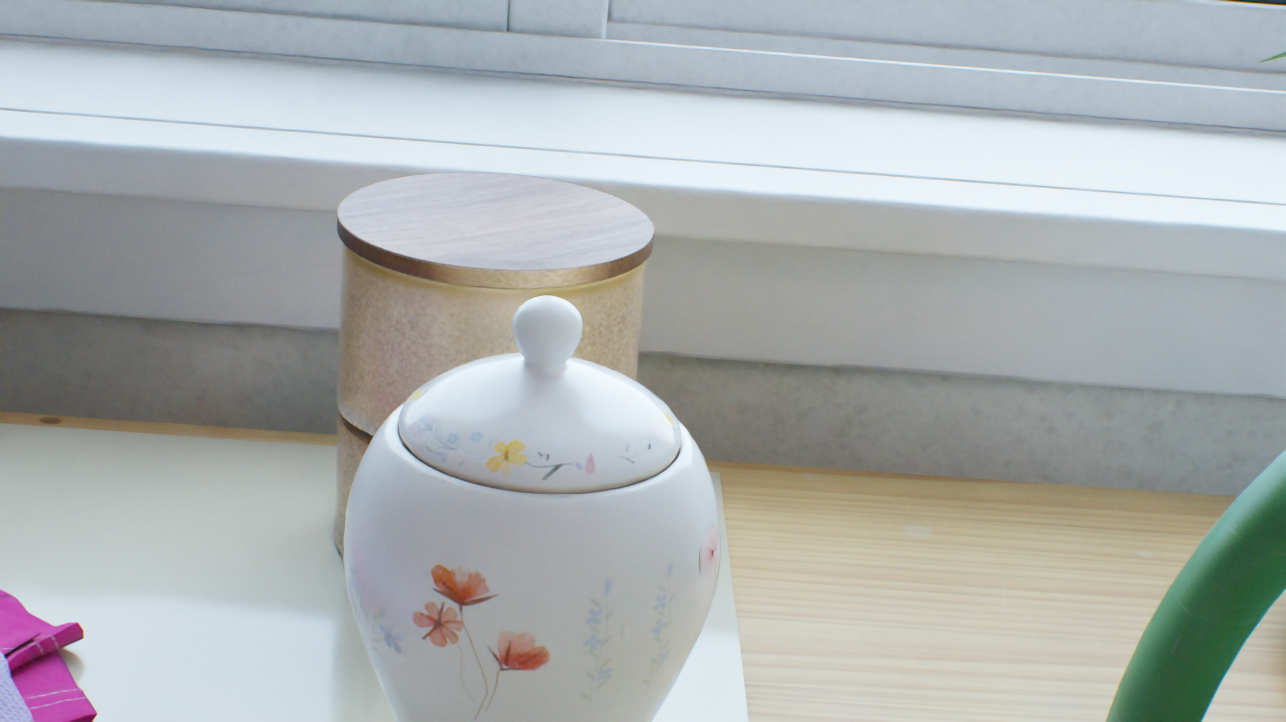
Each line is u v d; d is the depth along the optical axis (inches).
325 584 25.90
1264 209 31.68
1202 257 30.77
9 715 21.61
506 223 25.60
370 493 20.28
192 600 25.23
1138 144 34.92
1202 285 32.12
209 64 34.91
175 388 33.10
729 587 26.72
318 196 30.26
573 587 19.46
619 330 25.27
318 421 33.34
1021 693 24.78
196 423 33.33
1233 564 14.81
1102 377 32.69
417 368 24.63
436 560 19.57
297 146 30.61
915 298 32.15
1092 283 32.08
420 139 31.58
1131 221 30.60
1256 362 32.62
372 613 20.29
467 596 19.49
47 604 24.85
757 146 32.77
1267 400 33.39
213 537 26.87
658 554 19.87
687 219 30.46
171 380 33.04
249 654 24.12
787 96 36.01
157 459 28.98
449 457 19.76
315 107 32.82
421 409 20.43
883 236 30.59
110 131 30.56
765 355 32.48
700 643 25.25
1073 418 33.47
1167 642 15.18
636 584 19.74
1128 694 15.53
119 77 33.60
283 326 32.22
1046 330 32.37
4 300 31.99
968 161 32.95
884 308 32.20
